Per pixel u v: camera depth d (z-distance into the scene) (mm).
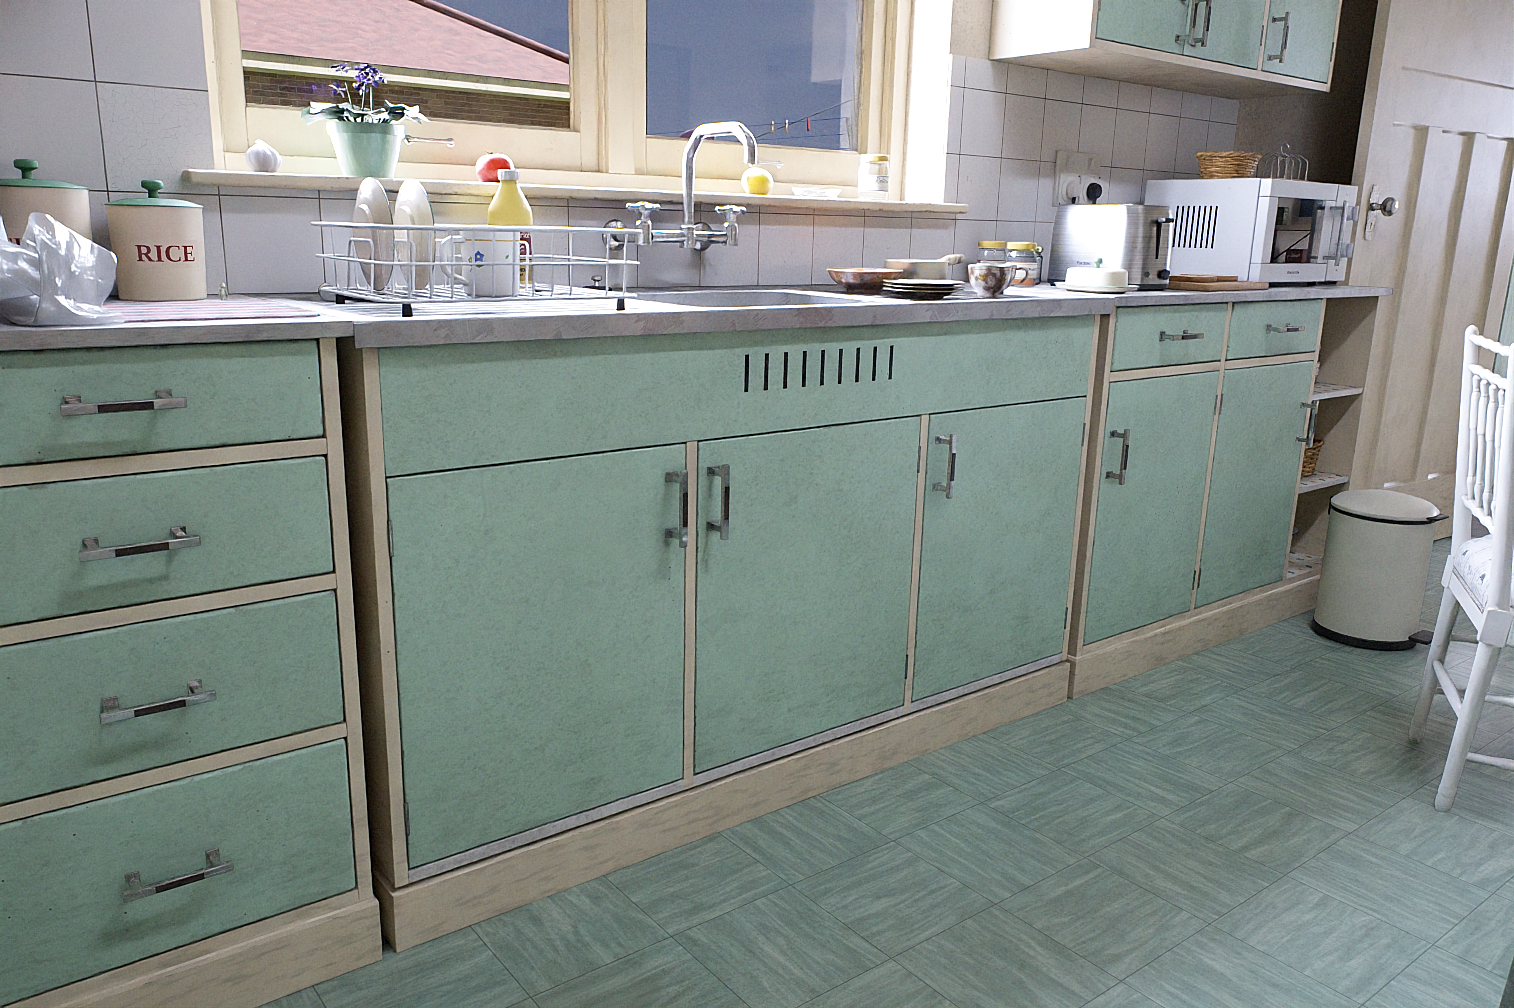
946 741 2293
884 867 1858
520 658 1640
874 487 2019
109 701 1304
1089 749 2300
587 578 1683
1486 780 2210
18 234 1457
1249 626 2992
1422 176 3387
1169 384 2528
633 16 2232
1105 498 2467
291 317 1388
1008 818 2022
